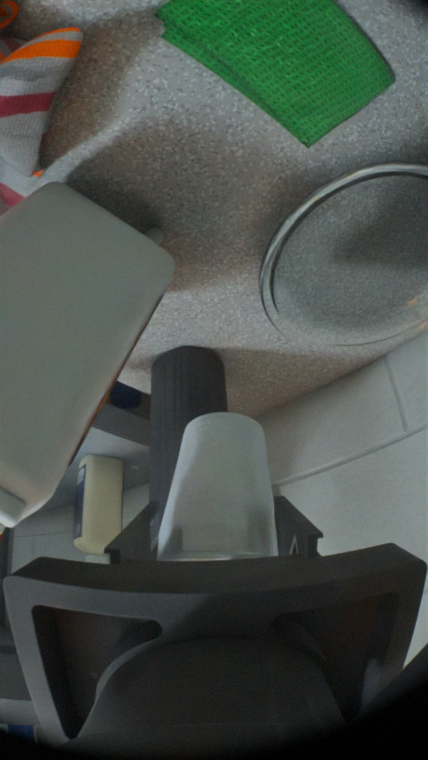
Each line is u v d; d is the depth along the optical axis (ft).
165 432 1.289
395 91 0.659
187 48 0.616
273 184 0.926
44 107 0.564
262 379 1.675
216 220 1.025
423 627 0.849
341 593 0.211
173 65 0.672
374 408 1.495
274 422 1.882
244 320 1.361
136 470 2.153
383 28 0.523
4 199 0.921
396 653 0.187
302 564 0.259
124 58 0.653
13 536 3.590
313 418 1.719
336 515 1.407
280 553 0.468
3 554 3.477
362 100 0.666
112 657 0.228
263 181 0.921
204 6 0.523
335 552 1.322
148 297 0.771
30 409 0.532
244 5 0.517
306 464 1.638
